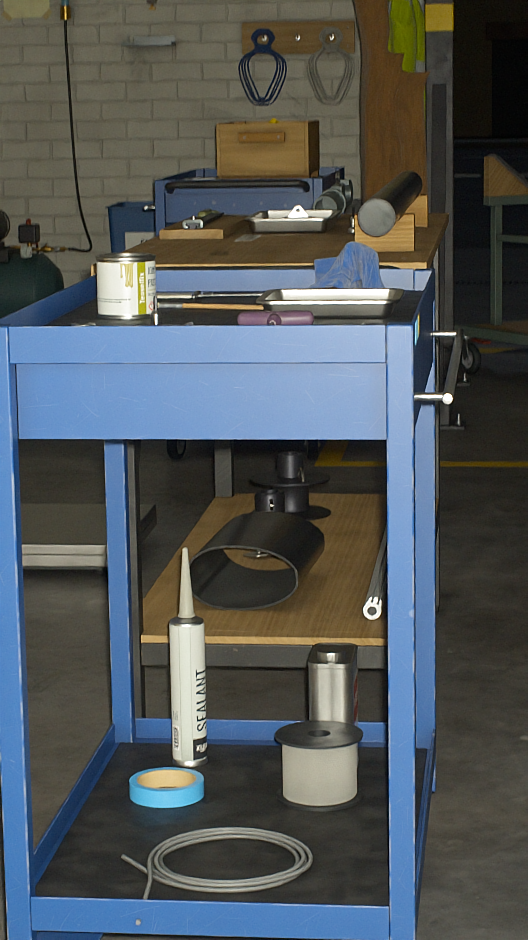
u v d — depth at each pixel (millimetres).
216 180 6463
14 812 2466
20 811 2465
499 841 3293
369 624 3593
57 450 6939
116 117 9559
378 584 3711
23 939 2493
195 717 3027
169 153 9561
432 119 7516
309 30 9374
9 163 9652
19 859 2476
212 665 3539
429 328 2852
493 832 3333
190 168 9562
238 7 9410
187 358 2347
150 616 3673
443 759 3698
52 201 9660
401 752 2400
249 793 2920
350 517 4485
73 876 2622
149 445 7006
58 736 3868
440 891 3093
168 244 3839
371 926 2441
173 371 2382
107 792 2934
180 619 3015
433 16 7514
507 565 5176
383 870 2625
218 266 3109
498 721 3913
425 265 3360
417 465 3039
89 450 6929
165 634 3550
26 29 9534
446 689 4126
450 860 3216
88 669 4312
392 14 7689
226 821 2810
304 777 2852
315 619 3633
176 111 9523
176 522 5757
